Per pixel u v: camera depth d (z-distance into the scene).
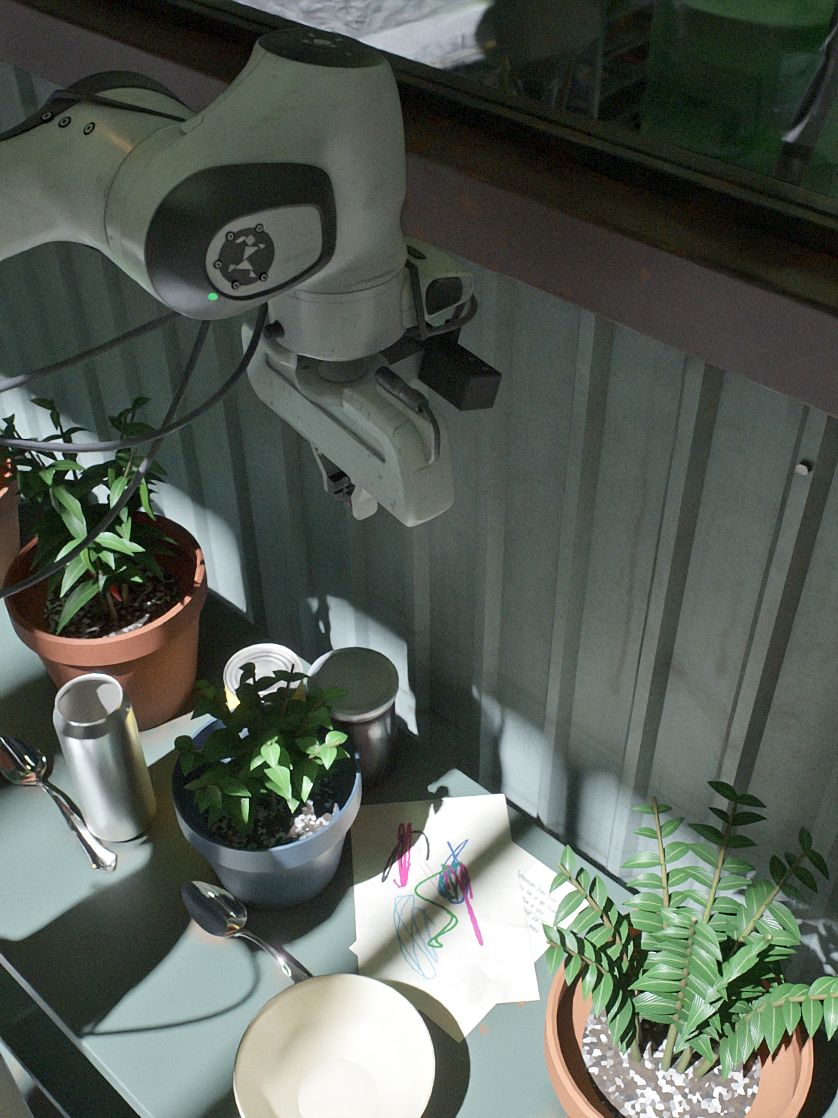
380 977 1.034
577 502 0.973
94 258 1.312
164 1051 0.989
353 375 0.796
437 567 1.179
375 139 0.670
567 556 1.016
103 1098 1.303
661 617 0.973
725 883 0.784
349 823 1.028
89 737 1.034
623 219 0.794
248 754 1.028
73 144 0.681
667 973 0.752
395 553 1.218
